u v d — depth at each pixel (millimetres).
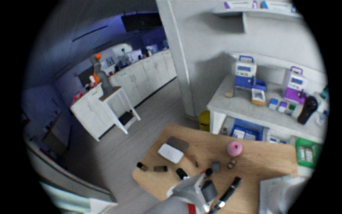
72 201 230
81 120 1429
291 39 258
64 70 2951
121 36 4277
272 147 282
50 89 2434
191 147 449
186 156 418
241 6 319
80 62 4182
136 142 1608
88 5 650
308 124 186
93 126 1667
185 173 330
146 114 2200
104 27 1945
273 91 496
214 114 676
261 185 183
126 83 2124
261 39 464
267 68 561
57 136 1399
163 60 2796
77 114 1346
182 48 1033
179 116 1887
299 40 204
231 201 199
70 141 2018
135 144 1576
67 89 3739
